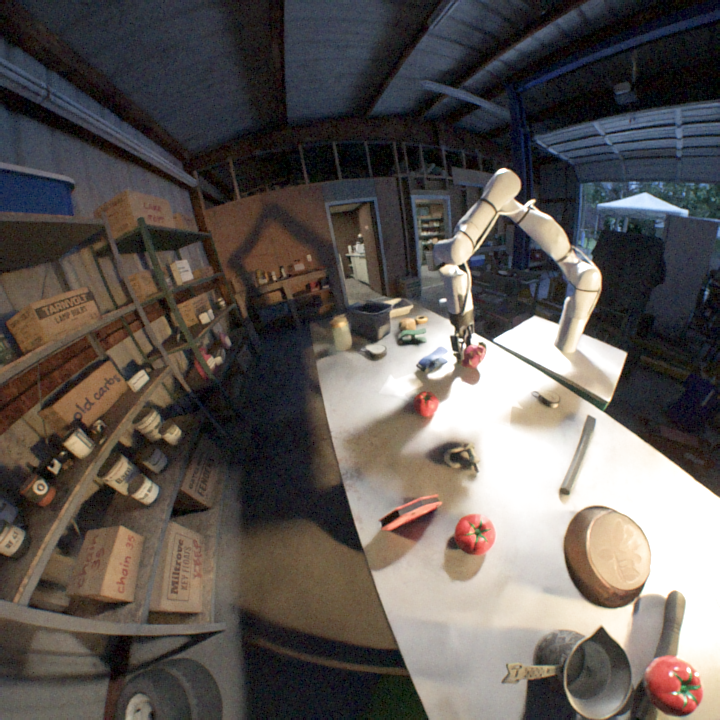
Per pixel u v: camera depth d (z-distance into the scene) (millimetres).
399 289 4063
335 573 603
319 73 1405
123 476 493
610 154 1719
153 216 897
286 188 2714
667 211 1870
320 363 780
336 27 767
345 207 5307
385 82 1651
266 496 983
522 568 153
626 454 214
